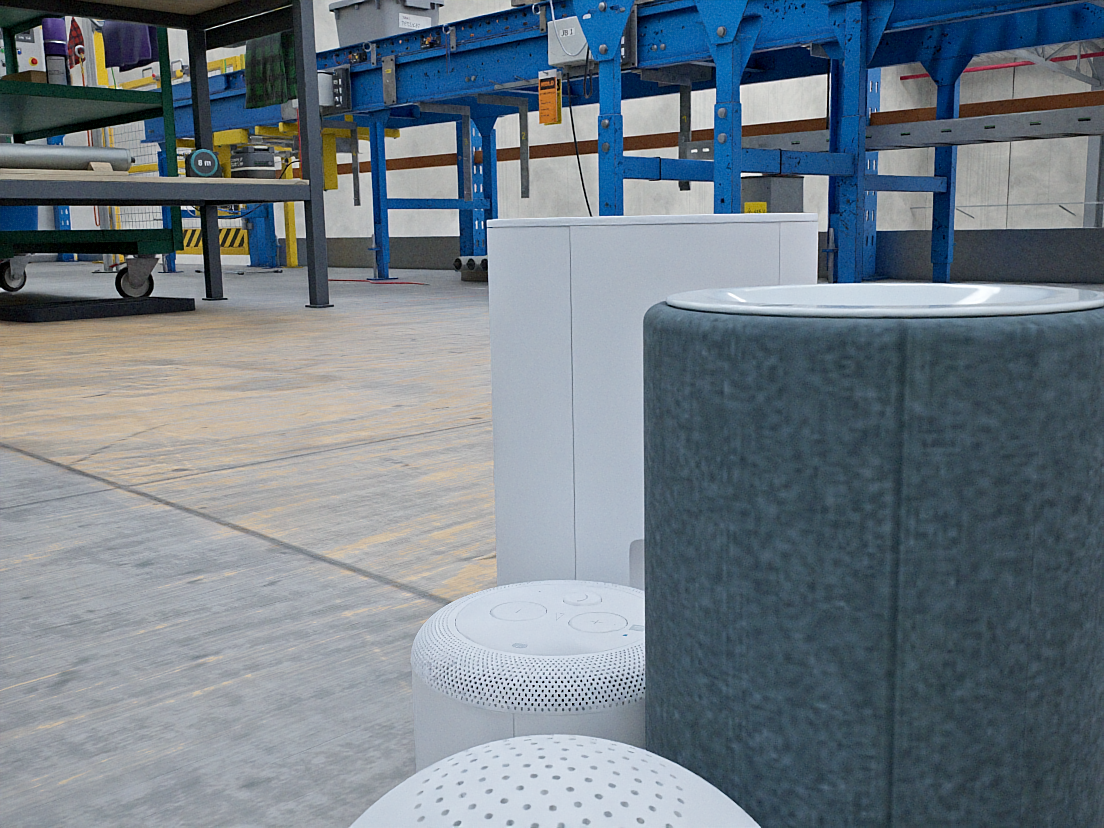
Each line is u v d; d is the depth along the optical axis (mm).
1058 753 207
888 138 2618
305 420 1068
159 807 352
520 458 383
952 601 196
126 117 3145
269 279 4297
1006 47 2878
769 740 211
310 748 390
